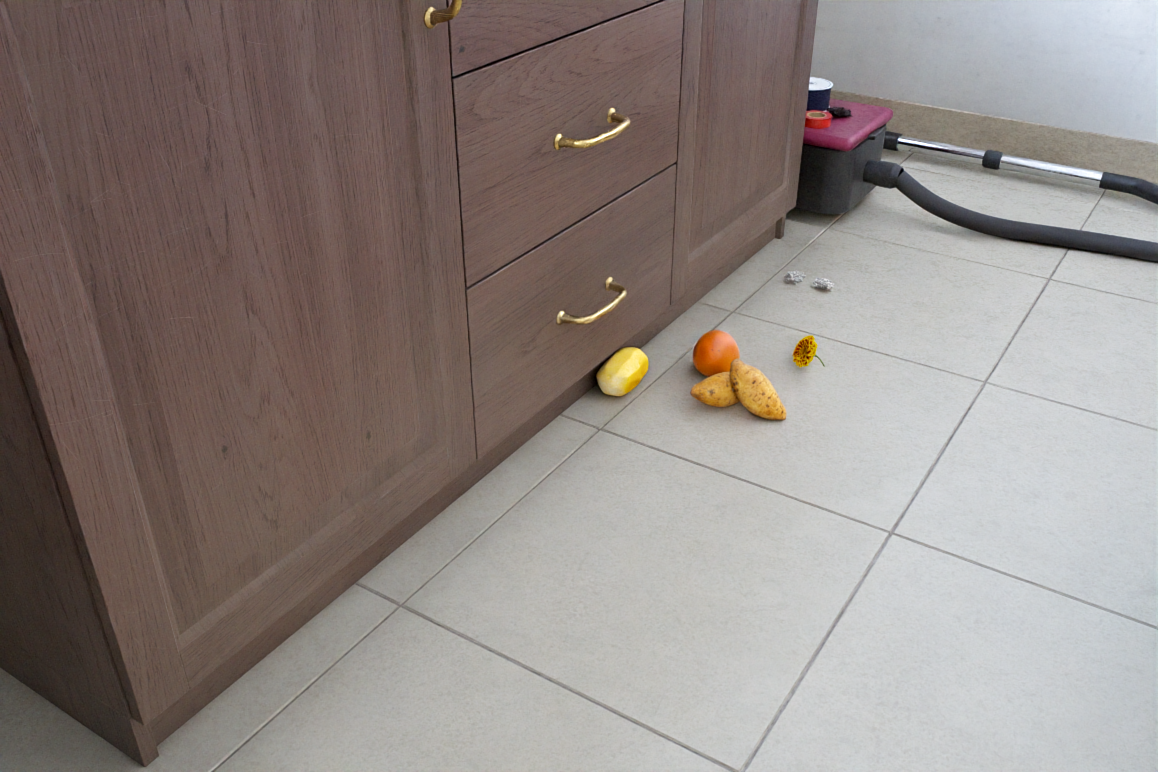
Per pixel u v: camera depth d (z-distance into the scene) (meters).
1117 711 1.142
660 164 1.611
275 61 0.940
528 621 1.257
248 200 0.959
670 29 1.519
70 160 0.808
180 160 0.885
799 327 1.876
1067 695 1.161
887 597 1.292
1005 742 1.107
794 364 1.766
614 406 1.657
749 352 1.800
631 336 1.695
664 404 1.662
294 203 1.007
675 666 1.197
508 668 1.195
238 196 0.948
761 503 1.449
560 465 1.528
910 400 1.672
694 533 1.395
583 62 1.353
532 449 1.557
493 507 1.441
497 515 1.427
